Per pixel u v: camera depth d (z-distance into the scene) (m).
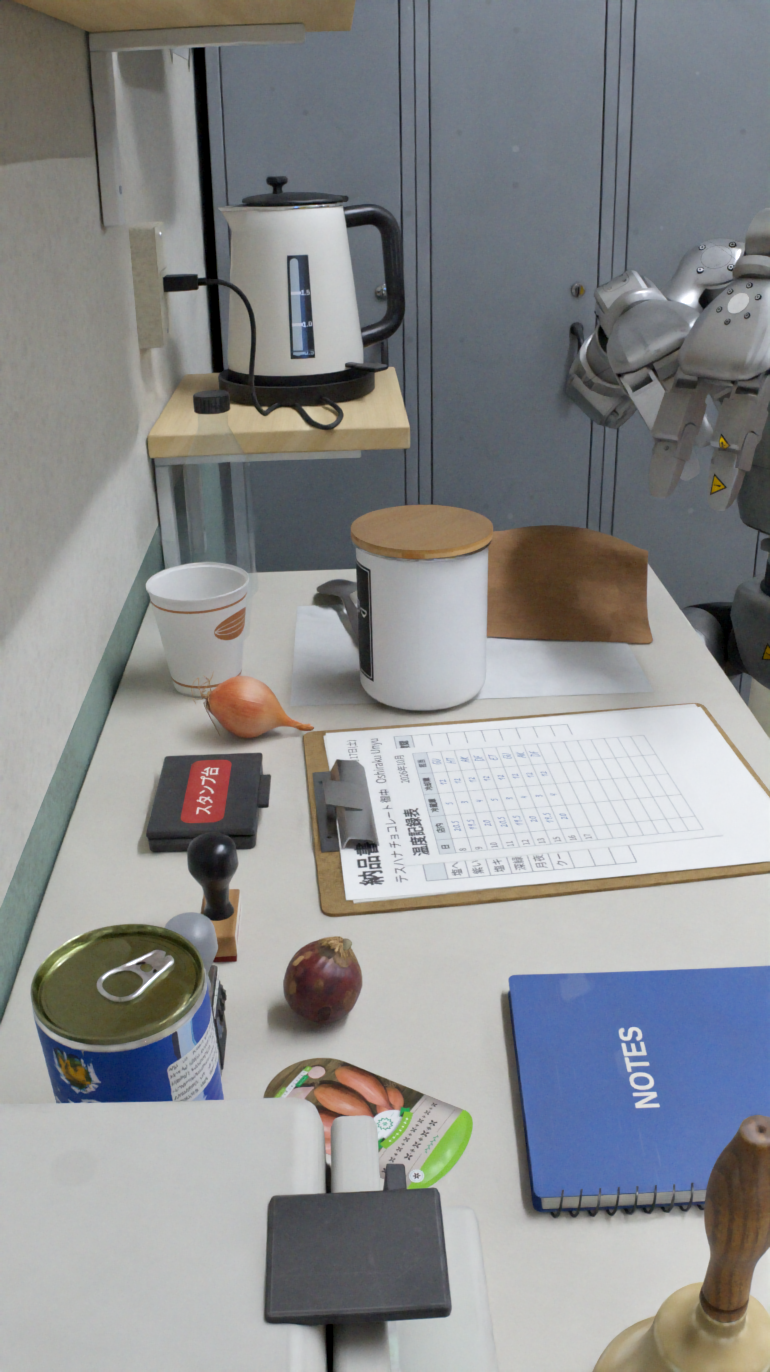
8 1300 0.302
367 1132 0.376
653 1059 0.553
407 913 0.681
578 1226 0.479
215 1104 0.373
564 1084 0.540
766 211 0.819
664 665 0.982
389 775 0.815
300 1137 0.361
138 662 1.000
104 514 0.941
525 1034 0.572
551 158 1.622
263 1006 0.609
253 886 0.706
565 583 1.098
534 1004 0.591
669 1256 0.463
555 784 0.801
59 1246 0.319
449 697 0.900
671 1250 0.466
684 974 0.609
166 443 1.147
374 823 0.758
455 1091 0.553
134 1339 0.292
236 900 0.661
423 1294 0.303
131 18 0.786
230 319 1.253
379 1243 0.319
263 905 0.689
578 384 1.166
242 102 1.559
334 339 1.236
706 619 1.332
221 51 1.525
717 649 1.321
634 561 1.086
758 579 1.287
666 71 1.572
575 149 1.618
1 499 0.652
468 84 1.568
